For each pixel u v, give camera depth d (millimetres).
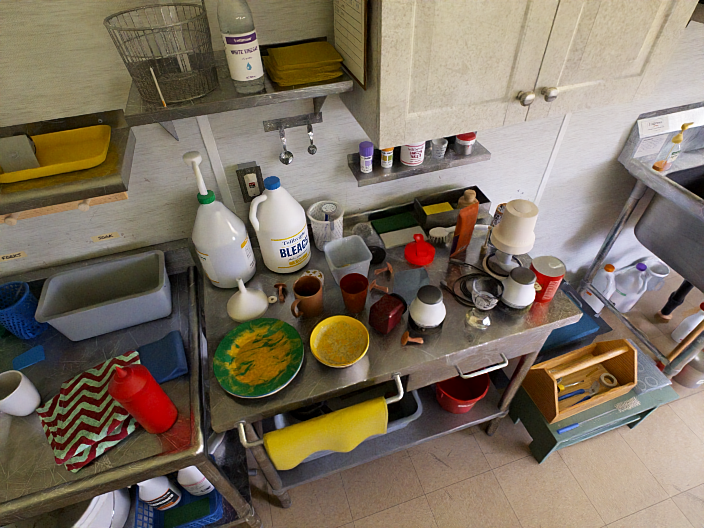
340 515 1549
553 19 811
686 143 1630
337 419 956
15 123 922
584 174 1646
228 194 1208
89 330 1099
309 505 1578
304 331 1088
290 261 1208
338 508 1566
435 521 1523
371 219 1416
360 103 939
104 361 1067
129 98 844
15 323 1075
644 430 1735
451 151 1298
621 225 1758
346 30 854
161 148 1060
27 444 915
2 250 1118
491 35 792
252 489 1627
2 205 798
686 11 888
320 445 1022
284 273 1249
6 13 792
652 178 1510
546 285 1076
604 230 1977
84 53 873
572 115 1411
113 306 1065
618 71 952
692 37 1338
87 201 1034
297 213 1142
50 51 853
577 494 1569
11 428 944
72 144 931
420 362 1006
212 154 1109
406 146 1201
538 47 839
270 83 874
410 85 819
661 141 1574
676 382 1887
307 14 951
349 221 1391
